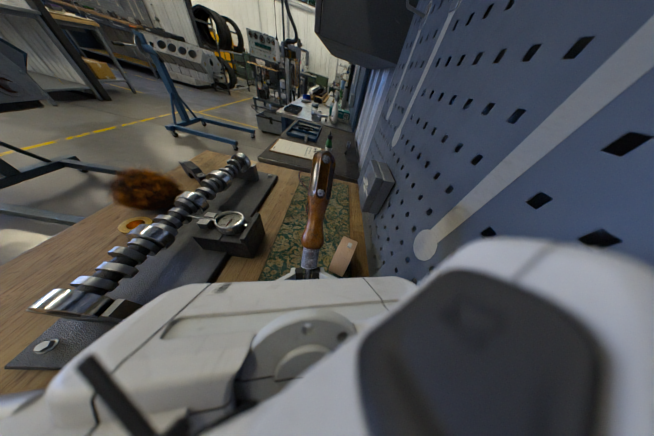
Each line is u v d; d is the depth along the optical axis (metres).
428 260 0.198
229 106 3.838
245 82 6.410
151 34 3.474
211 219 0.328
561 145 0.100
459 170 0.174
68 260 0.288
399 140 0.345
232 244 0.326
